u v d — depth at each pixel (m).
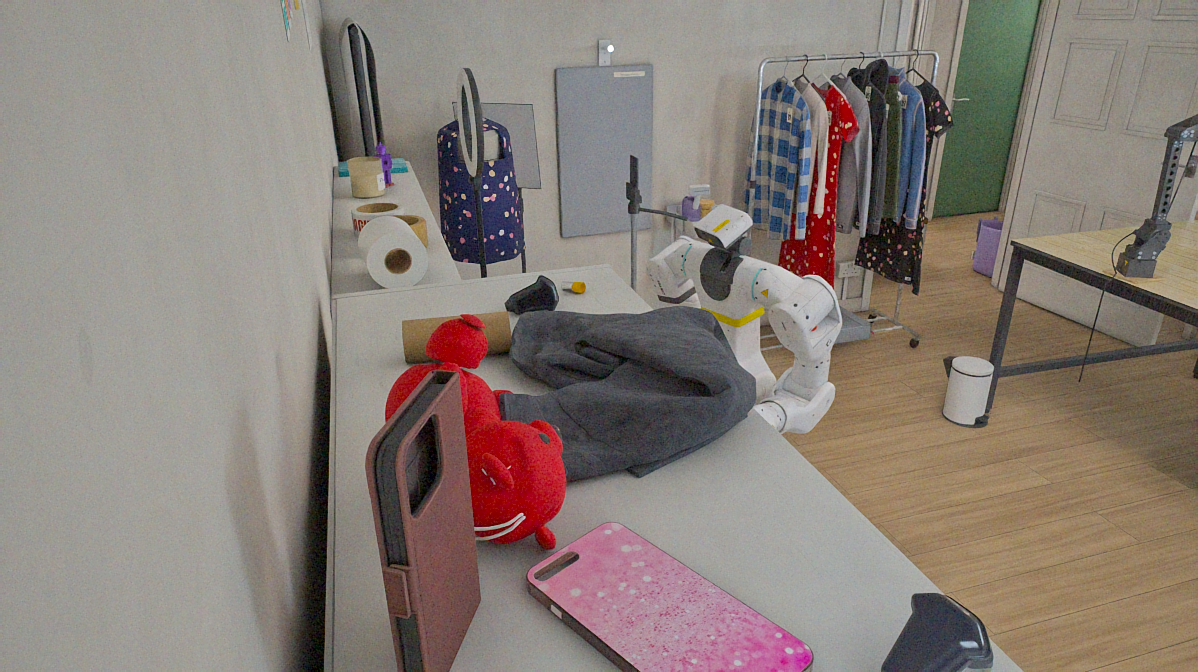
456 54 3.520
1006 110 6.547
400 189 1.810
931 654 0.379
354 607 0.457
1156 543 2.770
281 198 0.683
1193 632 2.393
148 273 0.254
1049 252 3.158
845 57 3.662
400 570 0.353
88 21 0.232
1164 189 2.736
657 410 0.592
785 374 1.970
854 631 0.435
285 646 0.406
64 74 0.206
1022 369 3.576
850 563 0.486
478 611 0.452
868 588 0.466
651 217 4.128
